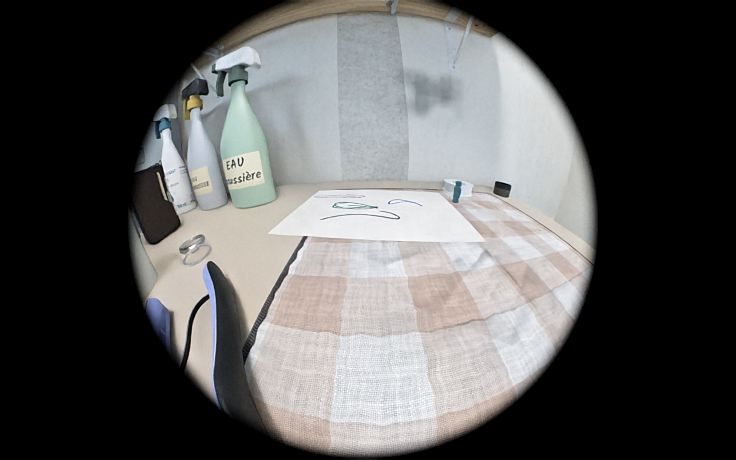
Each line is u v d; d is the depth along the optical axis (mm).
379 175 341
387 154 318
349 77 238
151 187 95
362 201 206
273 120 278
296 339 55
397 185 289
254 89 235
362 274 93
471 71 204
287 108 267
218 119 258
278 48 189
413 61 213
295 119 281
